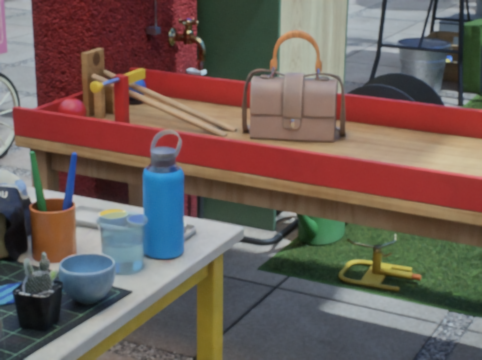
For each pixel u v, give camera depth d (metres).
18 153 4.397
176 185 1.827
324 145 2.502
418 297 3.063
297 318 2.916
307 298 3.043
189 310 2.957
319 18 3.631
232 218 3.616
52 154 2.575
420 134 2.603
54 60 2.941
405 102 2.631
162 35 3.201
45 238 1.833
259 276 3.190
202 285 2.027
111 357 2.690
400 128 2.655
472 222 2.078
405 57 5.446
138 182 2.479
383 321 2.907
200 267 1.882
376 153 2.442
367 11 8.098
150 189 1.826
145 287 1.751
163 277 1.791
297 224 3.593
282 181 2.250
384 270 3.170
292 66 3.484
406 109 2.634
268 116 2.521
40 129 2.517
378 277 3.155
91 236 1.972
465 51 5.473
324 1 3.648
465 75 5.503
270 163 2.251
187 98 2.922
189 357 2.700
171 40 3.239
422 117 2.621
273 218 3.539
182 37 3.226
